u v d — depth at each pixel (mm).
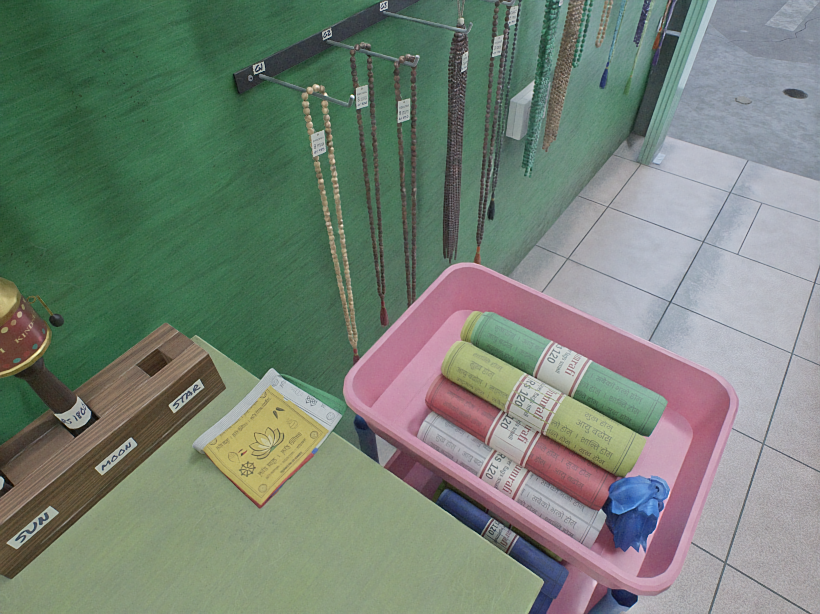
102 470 516
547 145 1282
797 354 1485
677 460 581
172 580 481
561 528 505
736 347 1506
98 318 554
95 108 461
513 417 532
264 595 471
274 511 521
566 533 503
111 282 548
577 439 487
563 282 1692
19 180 437
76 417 496
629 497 463
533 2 1037
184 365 556
